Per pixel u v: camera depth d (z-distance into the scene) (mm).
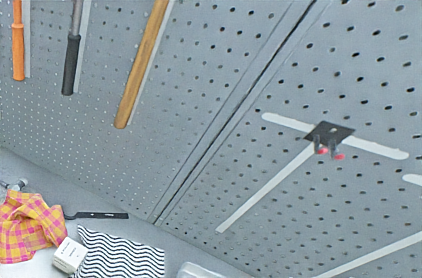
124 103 543
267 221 544
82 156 760
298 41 362
